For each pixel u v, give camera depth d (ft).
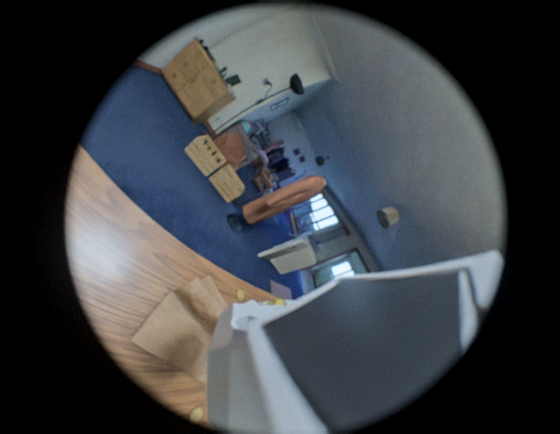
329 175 15.682
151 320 0.290
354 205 11.327
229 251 4.426
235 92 4.494
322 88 5.687
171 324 0.347
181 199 3.093
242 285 0.982
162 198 2.475
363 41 1.650
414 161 3.042
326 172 16.469
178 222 2.793
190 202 3.411
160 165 2.550
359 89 3.456
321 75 4.180
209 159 4.062
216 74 2.987
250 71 3.860
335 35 2.134
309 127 13.357
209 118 5.154
